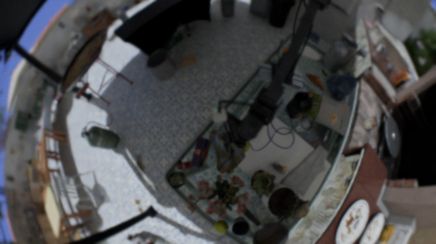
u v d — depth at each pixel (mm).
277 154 610
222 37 1940
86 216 1189
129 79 1887
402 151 379
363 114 585
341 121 504
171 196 1295
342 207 333
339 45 528
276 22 1831
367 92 624
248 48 1812
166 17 1379
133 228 1165
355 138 550
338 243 253
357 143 538
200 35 2012
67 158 1585
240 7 2275
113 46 2417
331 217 333
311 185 537
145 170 1407
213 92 1625
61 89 871
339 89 619
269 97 343
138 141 1529
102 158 1505
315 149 582
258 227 482
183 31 2115
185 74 1758
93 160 1509
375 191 300
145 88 1771
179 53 1914
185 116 1565
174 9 1358
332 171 538
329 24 1437
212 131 660
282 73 315
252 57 1749
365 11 658
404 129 395
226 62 1755
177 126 1537
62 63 2333
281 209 382
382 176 311
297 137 623
